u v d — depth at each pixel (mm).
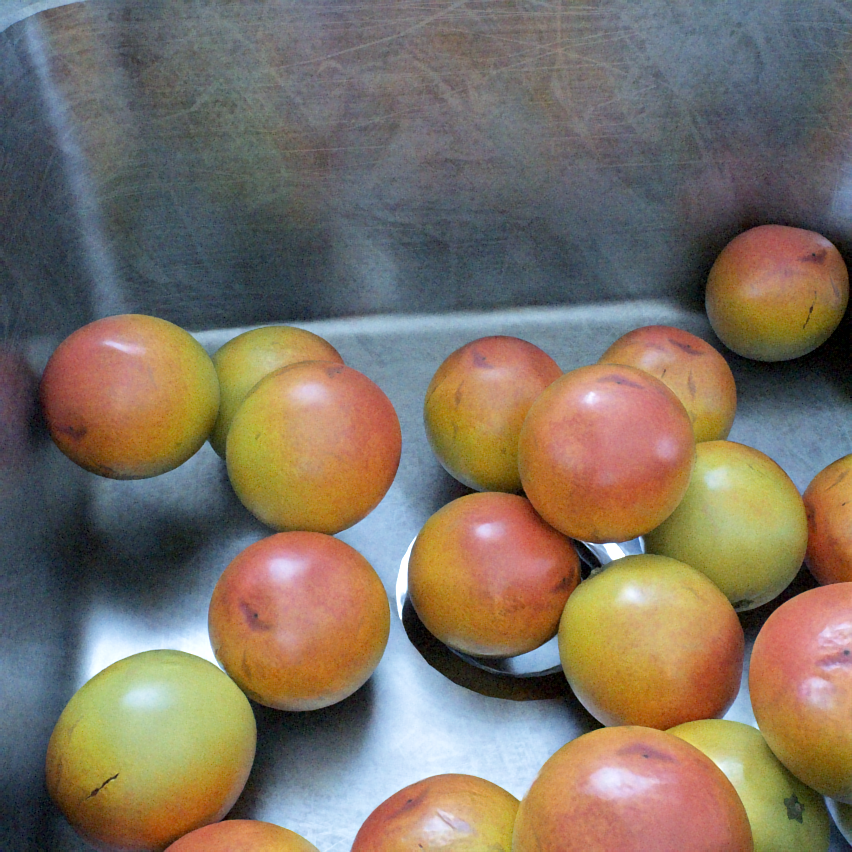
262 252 584
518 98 532
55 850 422
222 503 540
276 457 438
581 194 578
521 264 608
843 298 566
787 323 561
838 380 601
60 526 487
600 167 566
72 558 500
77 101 502
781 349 575
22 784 409
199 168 542
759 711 361
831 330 574
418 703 471
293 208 565
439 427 507
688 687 411
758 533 453
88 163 524
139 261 575
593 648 423
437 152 550
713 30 516
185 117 521
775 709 351
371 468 448
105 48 491
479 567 445
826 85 542
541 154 557
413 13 495
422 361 609
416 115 533
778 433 578
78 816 382
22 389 454
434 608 459
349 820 436
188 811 386
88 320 562
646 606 418
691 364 503
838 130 557
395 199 568
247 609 419
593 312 634
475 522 455
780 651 353
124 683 394
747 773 370
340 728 462
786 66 534
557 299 629
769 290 557
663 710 414
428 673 480
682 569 435
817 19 518
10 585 417
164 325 475
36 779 425
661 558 442
